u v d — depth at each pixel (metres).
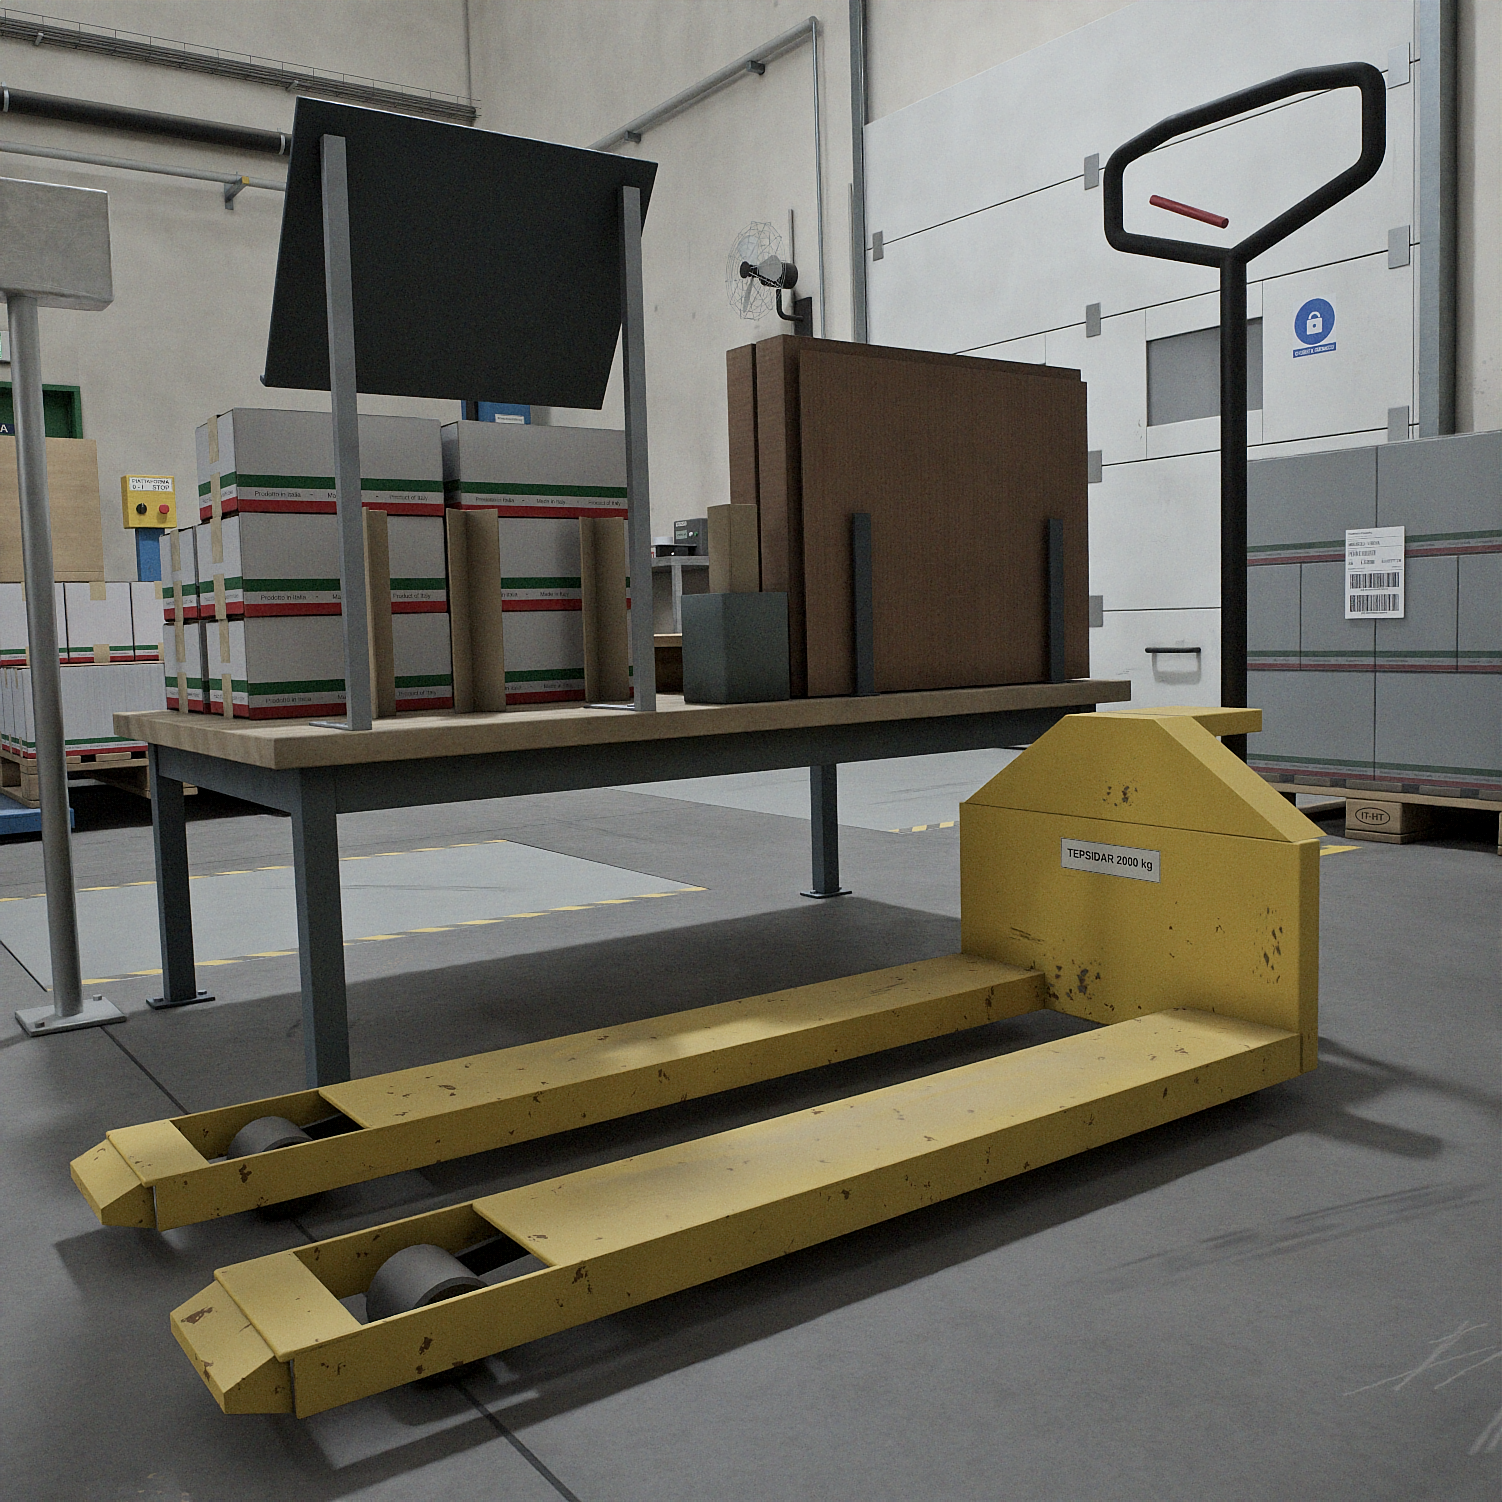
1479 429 4.407
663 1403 1.027
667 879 3.169
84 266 2.038
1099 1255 1.246
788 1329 1.131
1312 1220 1.303
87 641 4.545
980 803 1.981
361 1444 0.983
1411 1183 1.379
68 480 6.001
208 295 8.964
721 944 2.509
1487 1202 1.328
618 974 2.312
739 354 2.068
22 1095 1.766
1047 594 2.282
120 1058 1.915
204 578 1.976
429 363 1.787
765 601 1.959
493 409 8.969
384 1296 1.077
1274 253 4.851
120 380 8.694
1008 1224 1.316
